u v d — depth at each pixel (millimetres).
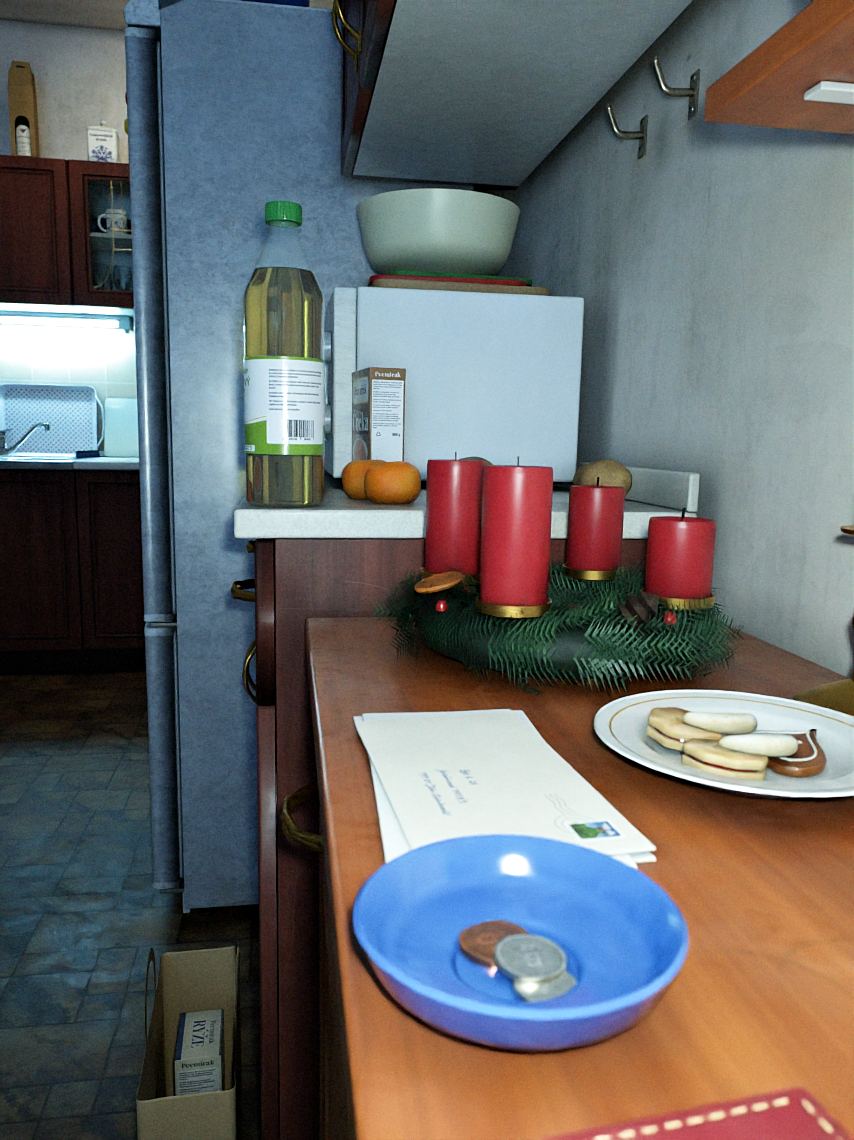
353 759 463
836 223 694
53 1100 1267
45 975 1556
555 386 1171
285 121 1518
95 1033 1409
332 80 1520
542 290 1196
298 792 667
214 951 1223
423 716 526
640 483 1002
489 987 265
